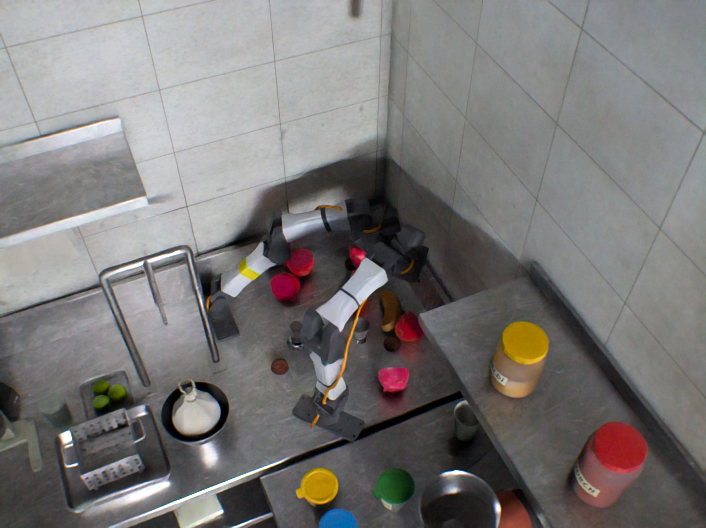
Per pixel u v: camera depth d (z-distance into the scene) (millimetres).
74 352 2154
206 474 1904
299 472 1908
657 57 1058
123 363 2129
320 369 1774
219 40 1722
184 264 2182
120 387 2040
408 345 2172
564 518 1246
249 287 2317
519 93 1436
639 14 1064
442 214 1978
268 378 2098
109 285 1724
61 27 1540
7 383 2083
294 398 2055
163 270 2166
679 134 1066
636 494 1274
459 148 1758
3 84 1577
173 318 2237
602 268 1360
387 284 2326
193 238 2159
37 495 1862
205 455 1939
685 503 1262
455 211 1894
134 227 2033
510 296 1566
